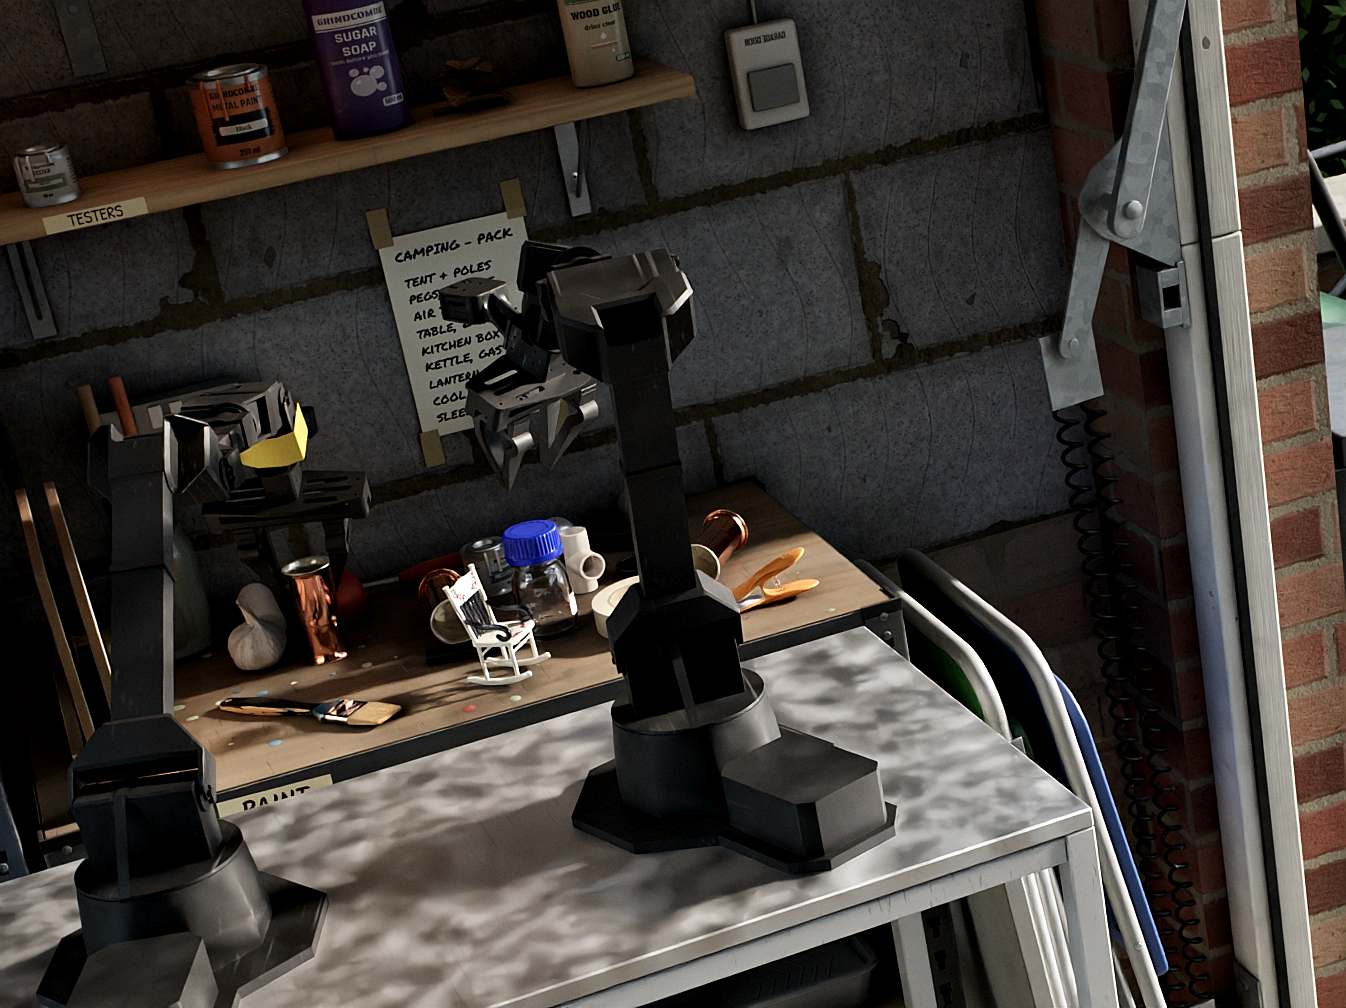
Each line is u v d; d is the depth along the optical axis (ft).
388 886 6.616
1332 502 9.622
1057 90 9.143
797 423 9.323
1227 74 8.881
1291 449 9.480
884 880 6.270
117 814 6.202
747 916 6.184
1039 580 9.904
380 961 6.252
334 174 8.442
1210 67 8.598
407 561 8.969
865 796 6.394
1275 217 9.134
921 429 9.510
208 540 8.695
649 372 6.036
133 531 6.530
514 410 7.179
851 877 6.286
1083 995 6.658
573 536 8.404
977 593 9.825
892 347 9.358
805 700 7.300
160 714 6.322
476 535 9.028
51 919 6.733
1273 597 9.394
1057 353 8.850
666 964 6.111
